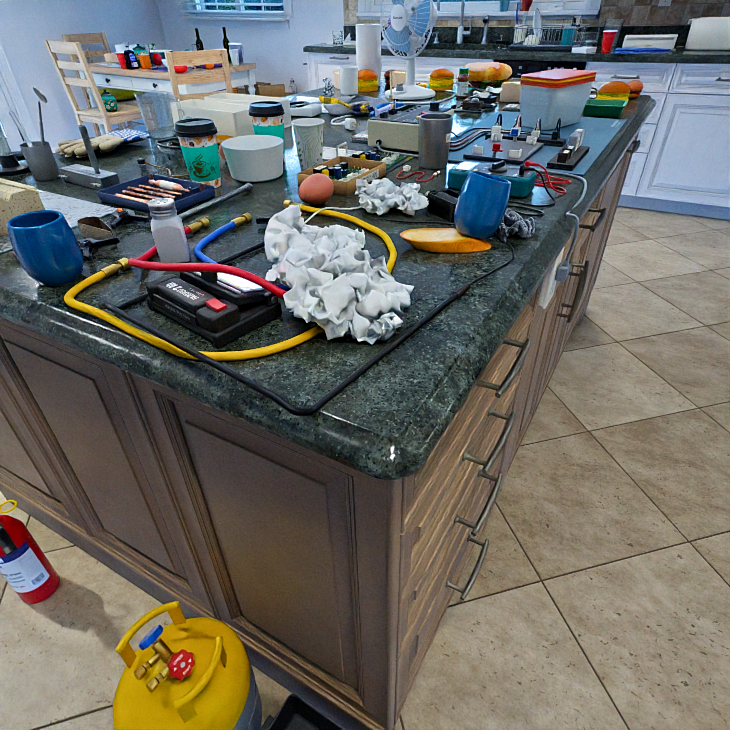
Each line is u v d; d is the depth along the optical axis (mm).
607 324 2354
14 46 4362
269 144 1250
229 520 835
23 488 1450
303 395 554
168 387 619
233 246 888
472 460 844
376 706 946
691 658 1190
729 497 1554
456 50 3563
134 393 756
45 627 1272
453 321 674
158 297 674
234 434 690
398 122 1352
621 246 3054
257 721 1001
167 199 800
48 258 737
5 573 1233
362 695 943
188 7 5138
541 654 1197
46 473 1235
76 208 1045
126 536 1184
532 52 3331
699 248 3004
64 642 1241
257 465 689
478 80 2169
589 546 1422
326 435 523
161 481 903
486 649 1207
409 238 852
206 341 645
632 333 2289
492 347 657
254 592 953
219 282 669
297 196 1102
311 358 611
